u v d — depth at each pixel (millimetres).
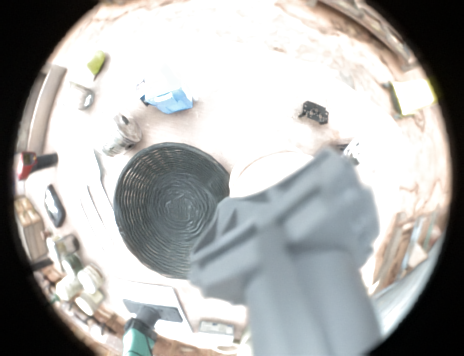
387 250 1123
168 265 299
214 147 320
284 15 922
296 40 958
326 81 298
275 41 966
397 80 934
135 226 303
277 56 294
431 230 860
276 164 142
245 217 114
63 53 922
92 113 313
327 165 50
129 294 359
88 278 304
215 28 958
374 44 895
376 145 311
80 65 291
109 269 363
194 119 314
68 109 310
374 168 318
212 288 66
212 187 314
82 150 324
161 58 297
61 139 321
